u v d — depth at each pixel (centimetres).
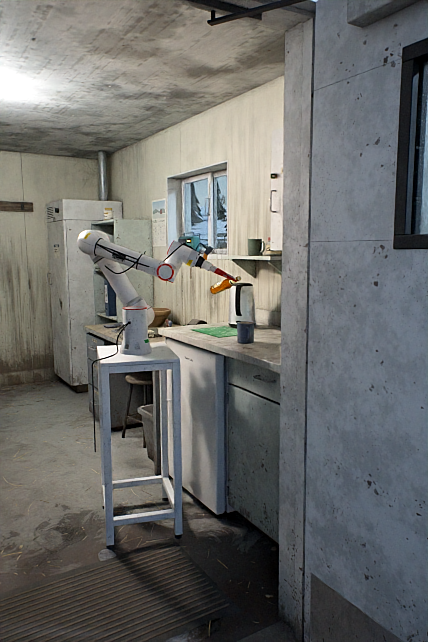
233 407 246.8
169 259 249.1
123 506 276.1
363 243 137.6
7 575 219.6
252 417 233.6
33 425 403.6
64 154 512.5
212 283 361.3
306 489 164.3
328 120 144.7
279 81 284.3
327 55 143.3
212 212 380.4
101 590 208.2
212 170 370.9
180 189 415.4
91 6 201.5
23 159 503.9
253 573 219.2
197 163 366.8
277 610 197.2
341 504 152.0
